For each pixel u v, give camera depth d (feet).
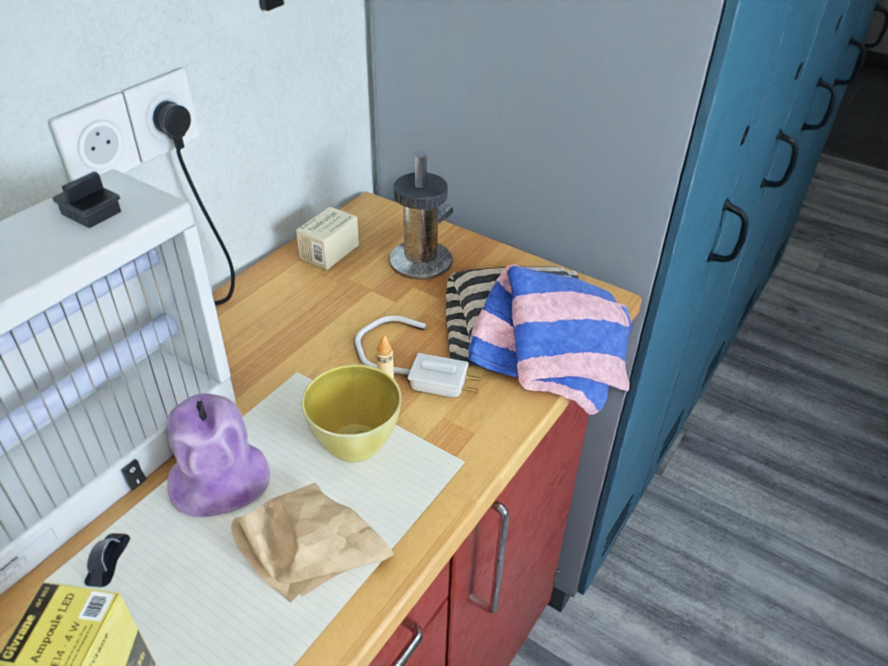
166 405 2.592
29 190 2.481
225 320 3.169
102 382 2.450
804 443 6.609
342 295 3.312
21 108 2.356
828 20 4.460
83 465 2.388
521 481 3.302
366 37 3.607
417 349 3.052
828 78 5.547
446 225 3.756
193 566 2.285
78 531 2.365
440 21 3.306
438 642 3.195
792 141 4.477
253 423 2.729
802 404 6.970
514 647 4.689
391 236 3.672
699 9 2.673
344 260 3.513
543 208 3.533
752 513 6.036
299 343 3.067
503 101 3.343
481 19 3.187
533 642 5.190
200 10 2.769
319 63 3.404
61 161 2.537
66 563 2.286
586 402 2.900
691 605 5.421
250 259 3.518
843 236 9.140
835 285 8.380
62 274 1.965
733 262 5.026
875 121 11.616
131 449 2.441
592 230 3.442
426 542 2.367
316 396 2.601
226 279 3.433
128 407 2.582
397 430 2.716
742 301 6.475
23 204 2.482
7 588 2.212
